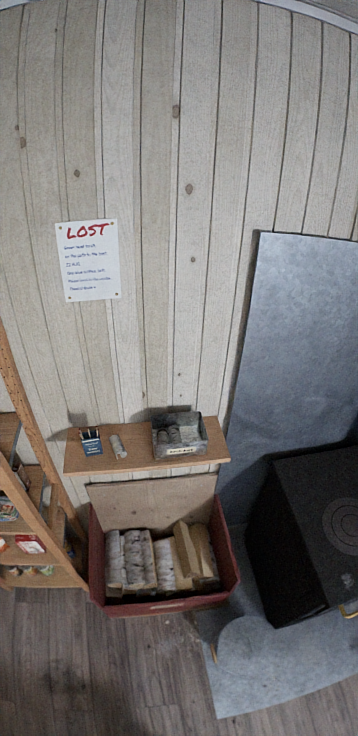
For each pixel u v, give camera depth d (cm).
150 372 98.0
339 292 85.3
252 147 60.2
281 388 106.9
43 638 123.8
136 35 39.8
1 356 80.4
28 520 88.5
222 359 100.1
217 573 145.7
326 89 50.4
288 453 134.3
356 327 94.7
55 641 123.7
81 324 84.3
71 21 33.8
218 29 40.2
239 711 98.7
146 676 114.3
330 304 87.6
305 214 72.5
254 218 71.9
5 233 63.8
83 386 97.2
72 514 139.4
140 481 132.5
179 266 77.7
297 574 105.0
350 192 69.0
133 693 106.4
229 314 89.9
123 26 37.3
